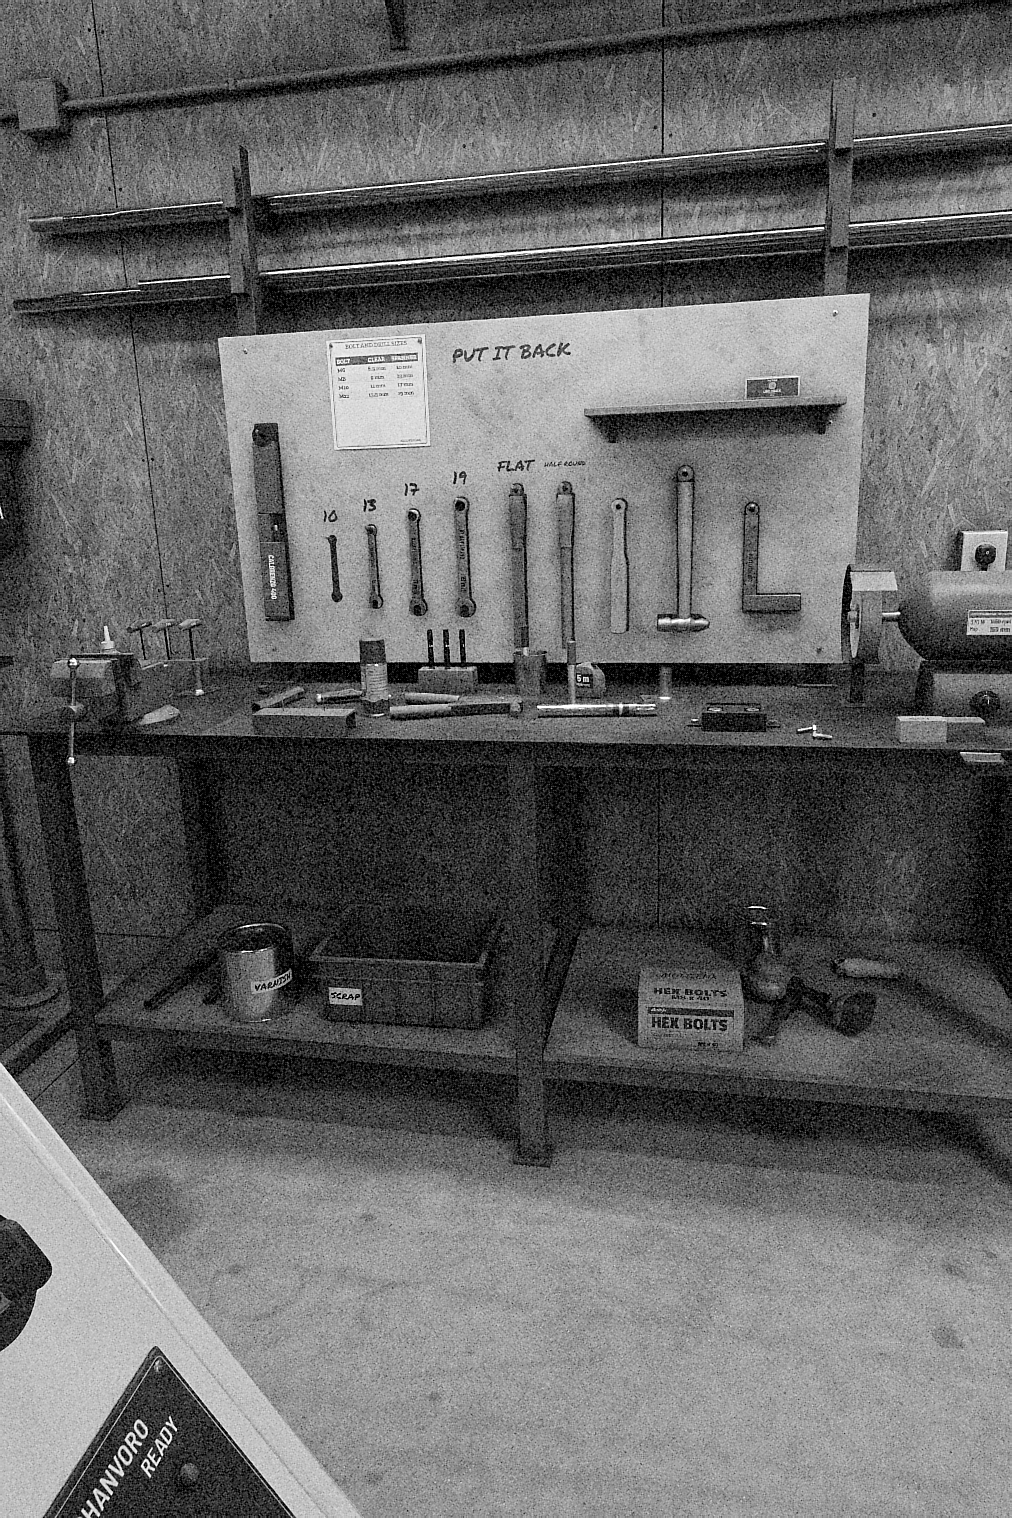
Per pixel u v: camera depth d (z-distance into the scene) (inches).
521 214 85.67
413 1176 80.33
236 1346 65.24
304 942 98.73
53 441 99.59
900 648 88.75
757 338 77.37
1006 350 81.14
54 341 96.88
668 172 82.65
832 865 95.08
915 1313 65.80
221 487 97.36
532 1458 57.14
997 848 88.67
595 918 101.34
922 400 83.30
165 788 107.38
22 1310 17.42
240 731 76.18
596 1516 53.87
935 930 94.73
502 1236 73.72
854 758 68.07
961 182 78.76
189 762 102.59
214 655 102.16
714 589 82.92
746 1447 57.31
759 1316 66.02
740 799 95.19
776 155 78.17
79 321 95.87
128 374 96.27
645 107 81.73
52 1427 16.83
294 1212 76.90
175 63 88.06
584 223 84.88
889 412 84.02
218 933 101.38
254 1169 81.84
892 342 82.62
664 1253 71.57
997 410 82.39
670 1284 68.85
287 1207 77.45
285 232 89.94
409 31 83.73
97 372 96.83
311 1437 58.89
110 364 96.37
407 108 85.29
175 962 95.64
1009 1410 58.92
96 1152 84.65
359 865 105.13
